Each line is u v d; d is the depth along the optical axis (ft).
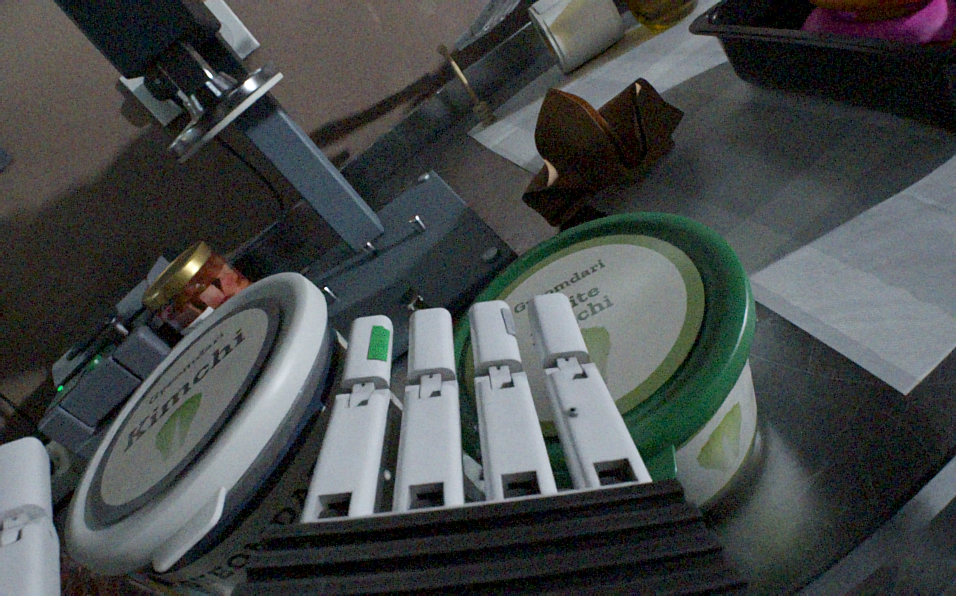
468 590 0.224
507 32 2.373
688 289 0.521
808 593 0.495
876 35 0.809
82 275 2.297
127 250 2.314
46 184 2.077
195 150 1.077
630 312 0.546
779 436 0.603
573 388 0.428
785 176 0.896
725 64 1.307
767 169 0.937
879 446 0.523
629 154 1.186
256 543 0.448
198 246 1.509
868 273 0.671
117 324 1.493
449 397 0.438
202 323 0.690
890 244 0.677
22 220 2.105
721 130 1.112
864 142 0.834
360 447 0.393
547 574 0.222
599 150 1.135
